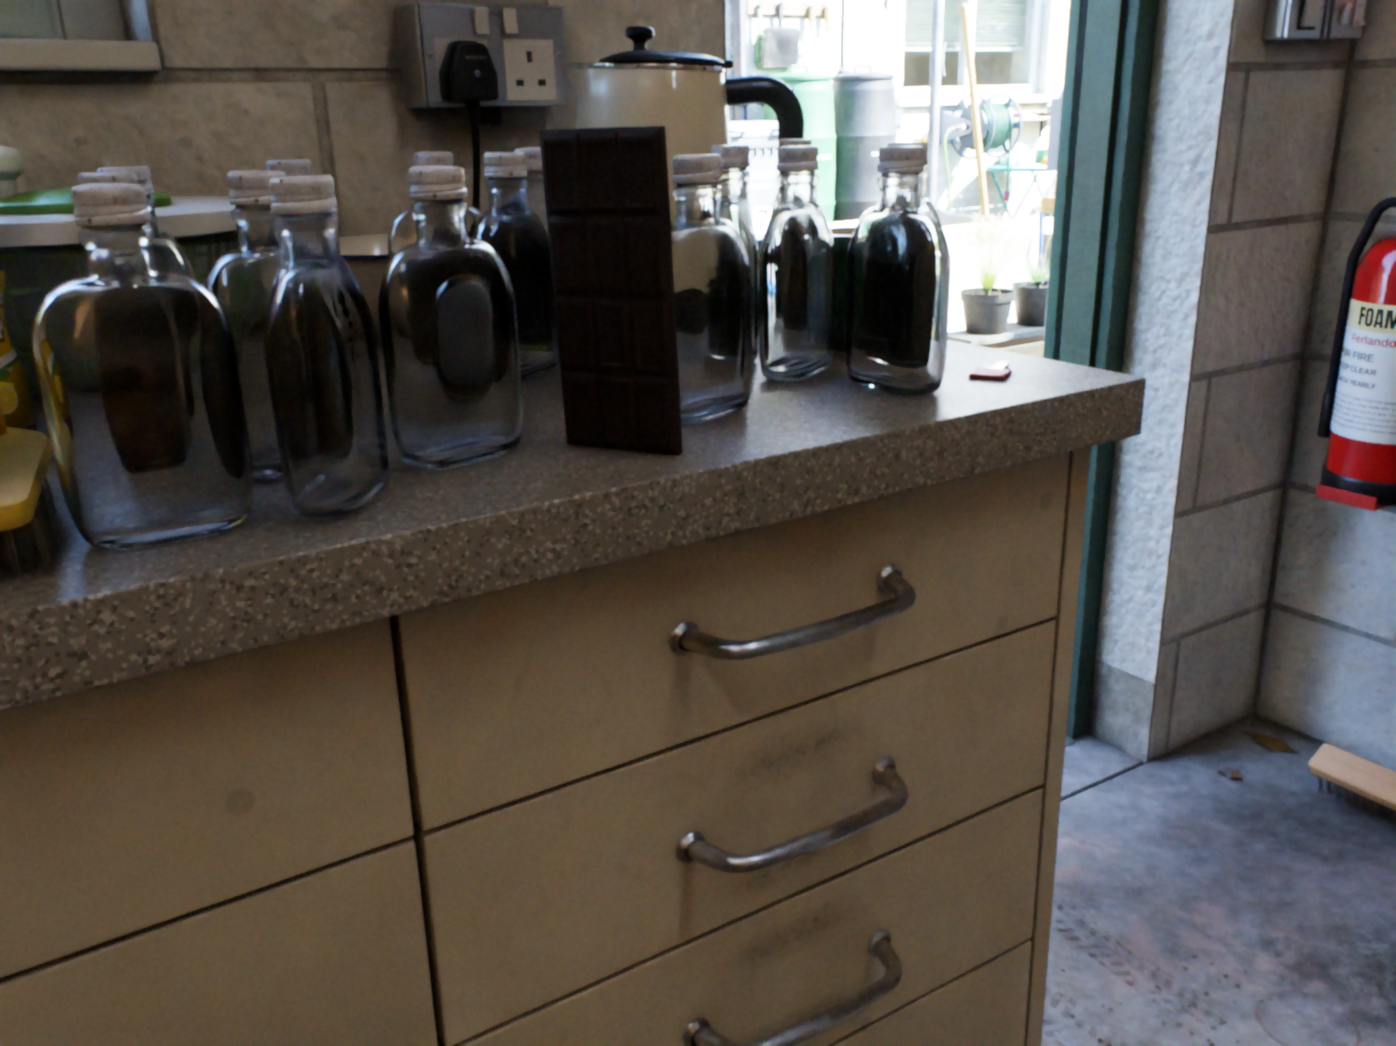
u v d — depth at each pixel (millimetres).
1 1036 555
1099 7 1830
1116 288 1913
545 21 1115
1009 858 948
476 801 662
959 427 734
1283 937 1655
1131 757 2112
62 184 984
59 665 488
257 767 587
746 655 688
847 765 818
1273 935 1660
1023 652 890
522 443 697
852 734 812
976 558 834
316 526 564
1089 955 1627
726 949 800
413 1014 676
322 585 539
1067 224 1973
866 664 802
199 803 576
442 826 660
